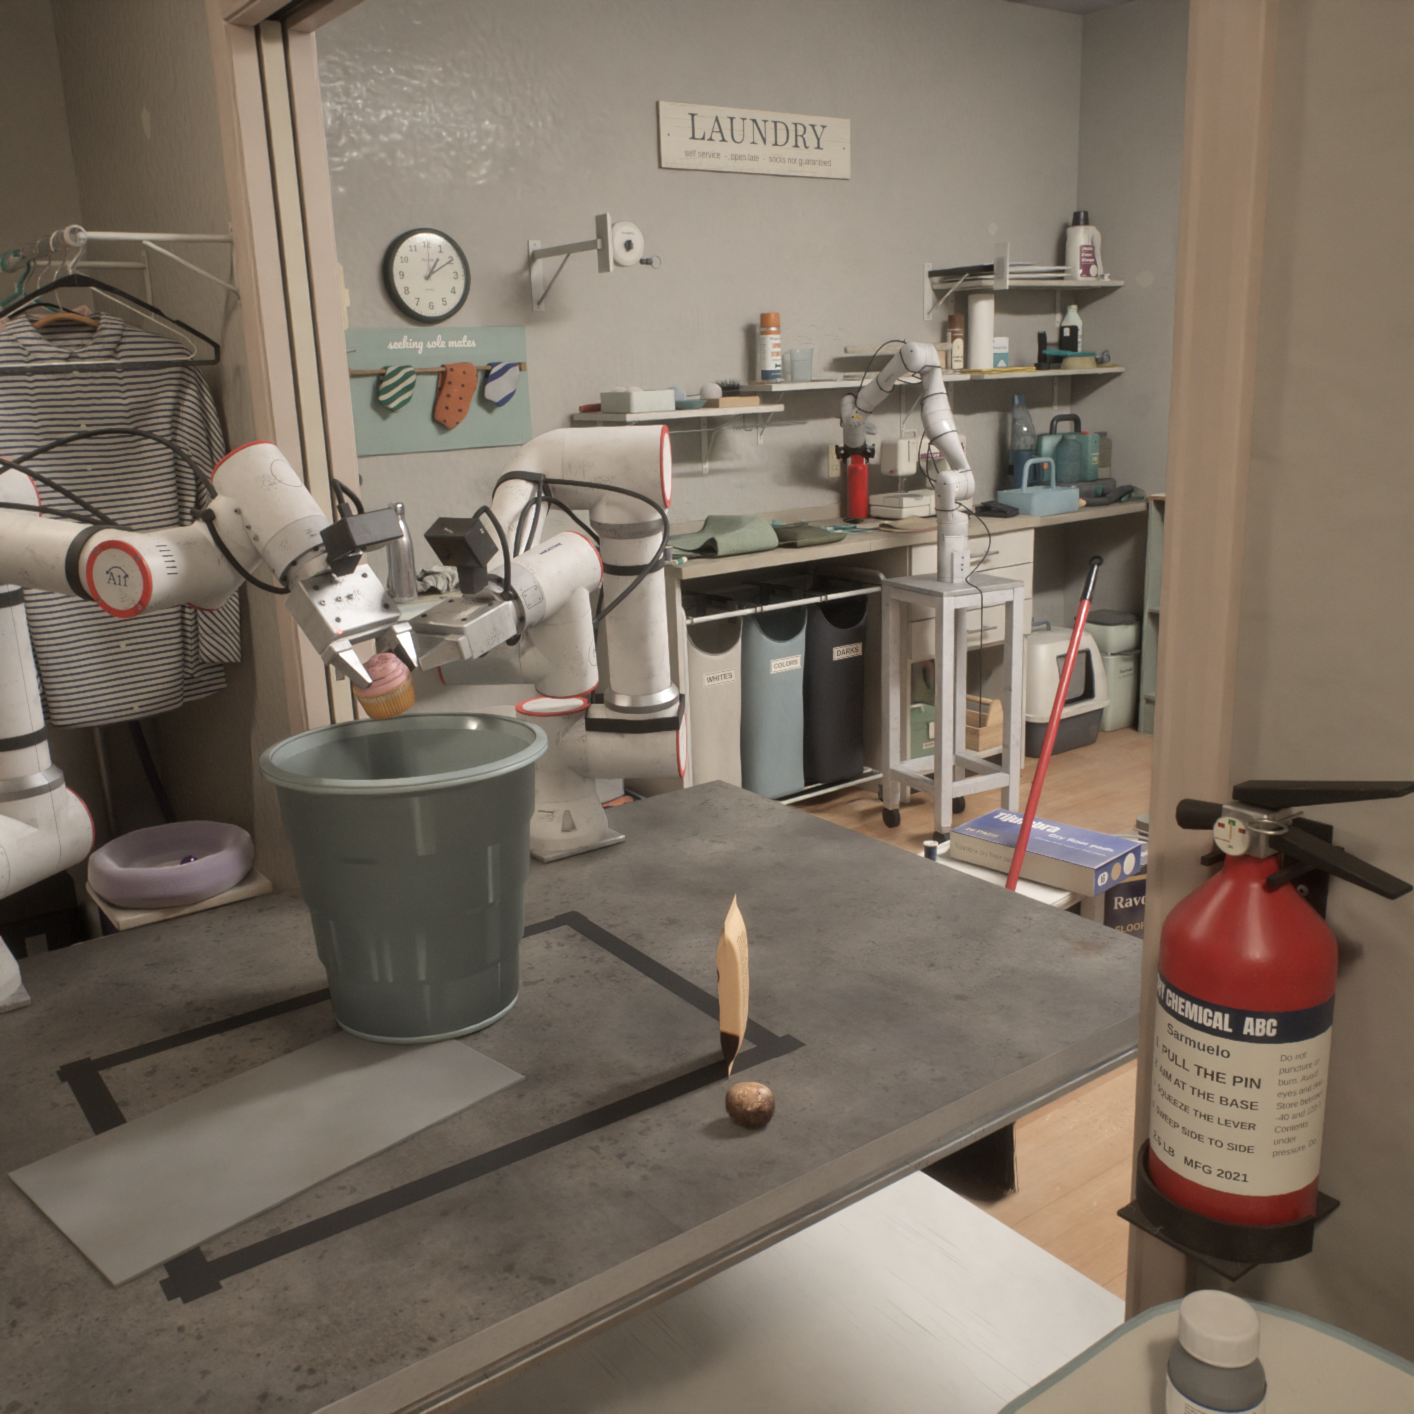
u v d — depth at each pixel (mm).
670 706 2008
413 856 1407
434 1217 1188
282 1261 1137
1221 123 844
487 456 3941
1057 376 5350
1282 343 851
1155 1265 1054
